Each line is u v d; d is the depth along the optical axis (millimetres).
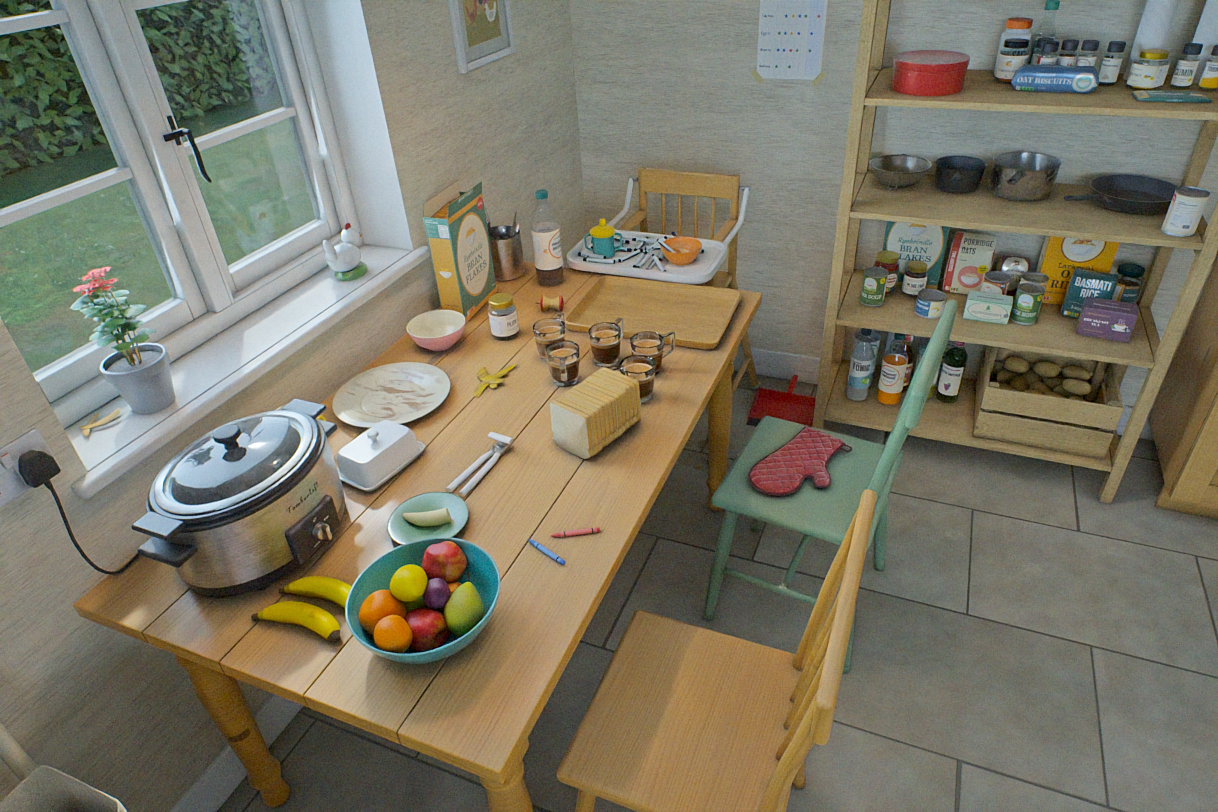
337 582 1301
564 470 1562
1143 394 2235
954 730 1857
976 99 2024
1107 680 1945
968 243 2489
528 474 1557
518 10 2384
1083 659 1998
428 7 1989
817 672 1185
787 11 2426
